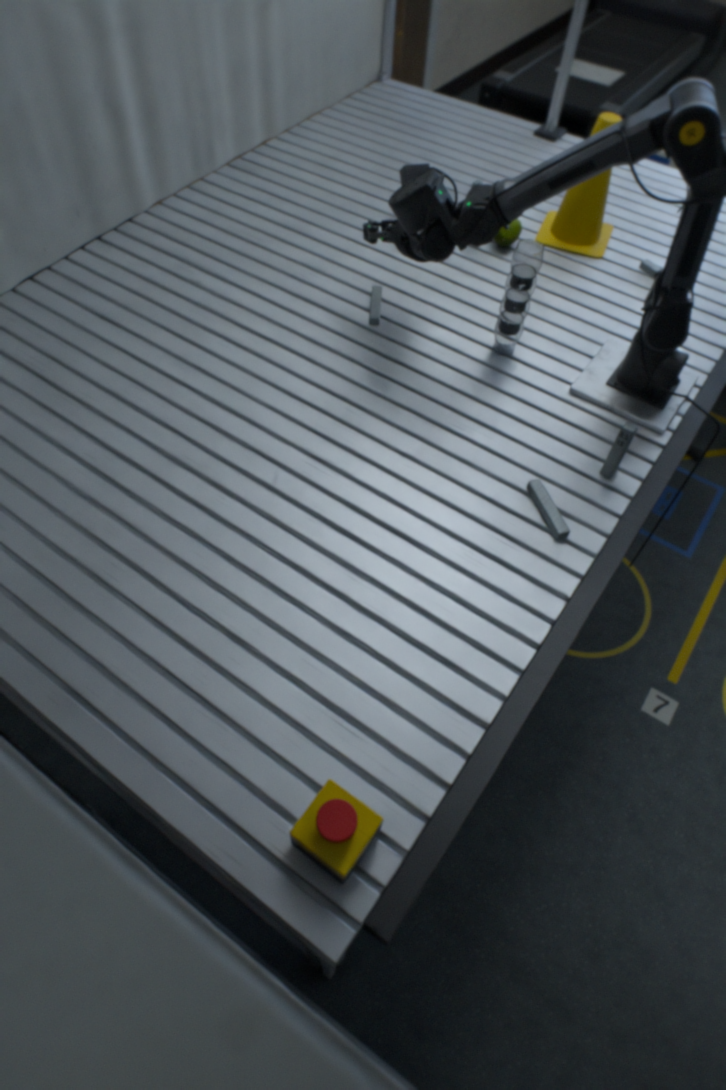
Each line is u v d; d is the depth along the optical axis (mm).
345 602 890
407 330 1206
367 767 756
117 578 891
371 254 1327
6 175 1134
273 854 703
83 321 1195
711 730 1599
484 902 1382
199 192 1465
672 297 949
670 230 1404
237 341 1168
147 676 813
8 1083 203
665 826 1473
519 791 1512
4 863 240
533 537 941
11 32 1018
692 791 1517
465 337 1193
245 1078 206
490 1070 1220
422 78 3254
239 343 1167
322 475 998
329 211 1416
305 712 791
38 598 871
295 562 910
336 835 640
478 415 1075
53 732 1341
